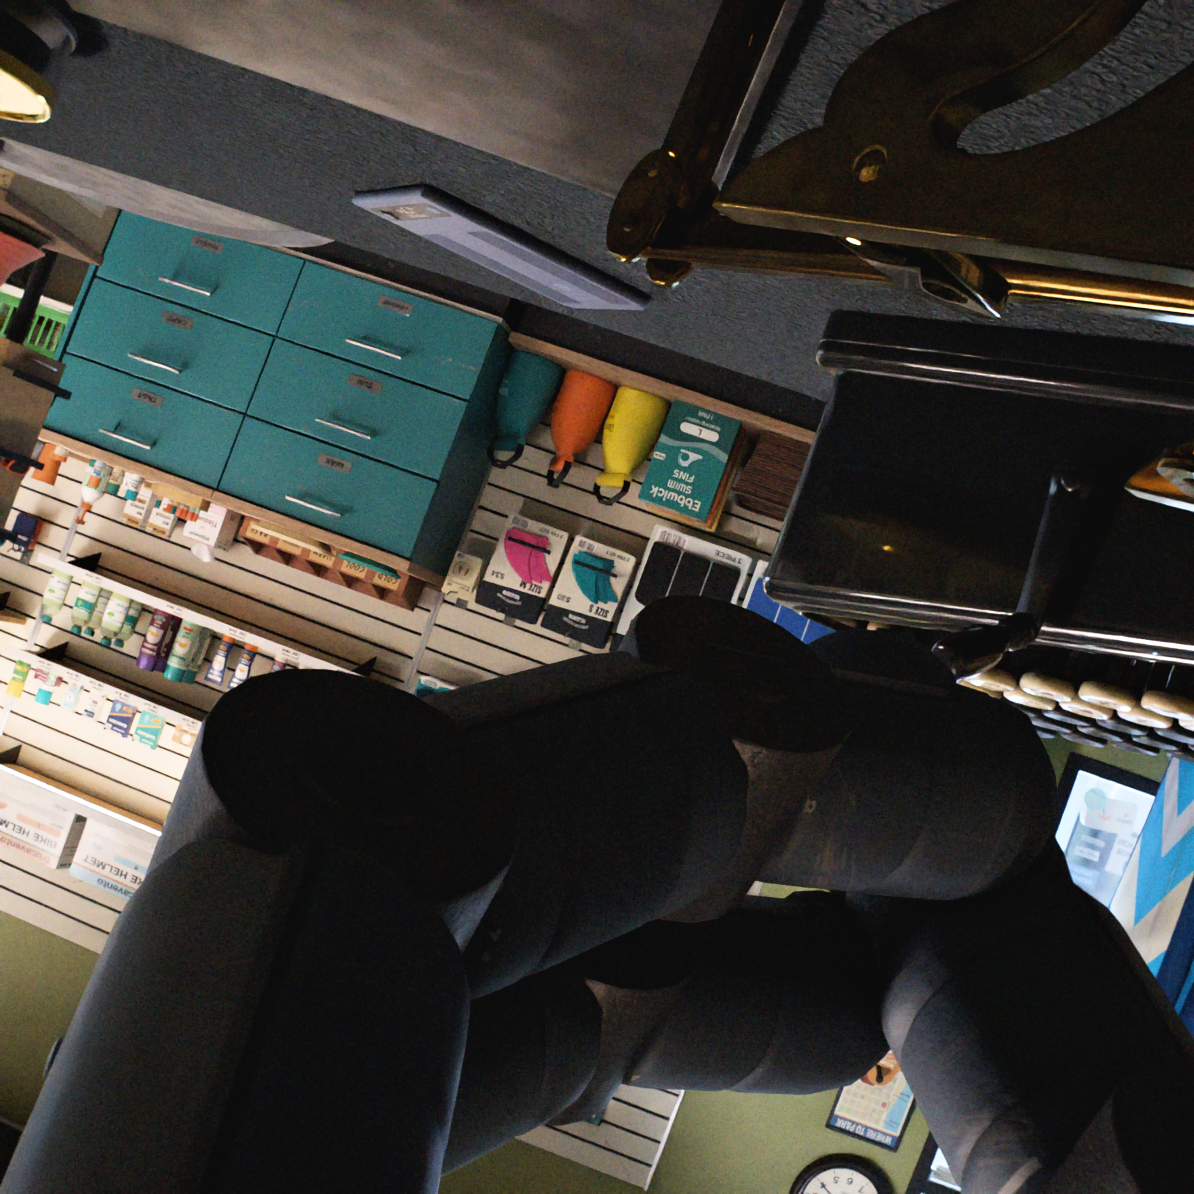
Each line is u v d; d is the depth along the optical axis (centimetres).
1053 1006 12.1
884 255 11.3
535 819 9.7
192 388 503.2
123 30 47.8
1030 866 13.4
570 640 532.5
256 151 57.5
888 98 10.9
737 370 65.7
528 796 9.7
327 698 9.6
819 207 11.1
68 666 543.3
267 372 500.9
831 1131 510.9
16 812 524.1
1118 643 41.7
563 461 506.7
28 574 556.2
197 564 549.4
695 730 10.9
